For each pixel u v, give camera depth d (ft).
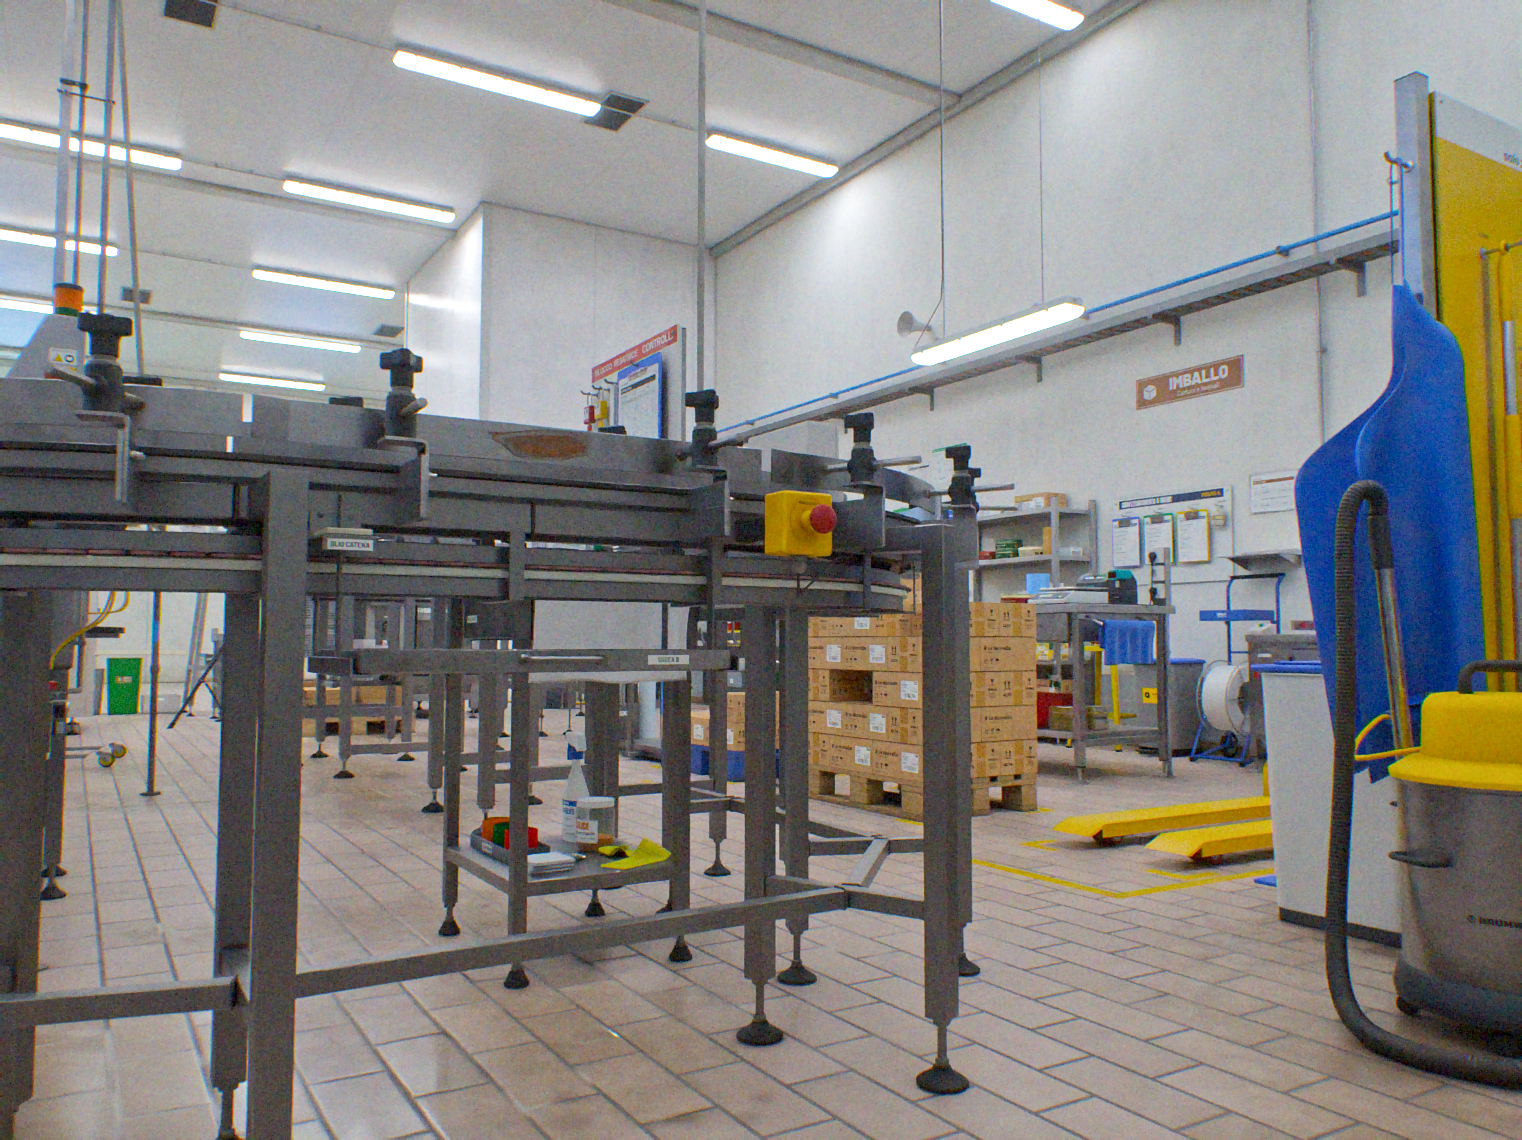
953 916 5.683
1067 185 26.391
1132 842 12.539
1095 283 25.560
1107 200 25.340
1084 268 25.856
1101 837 12.403
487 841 8.257
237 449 4.747
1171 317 23.534
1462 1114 5.311
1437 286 8.125
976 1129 5.138
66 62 16.166
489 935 8.519
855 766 15.122
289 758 3.931
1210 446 22.818
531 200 36.473
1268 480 21.650
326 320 50.141
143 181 34.615
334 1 25.155
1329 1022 6.597
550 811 14.759
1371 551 7.255
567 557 5.110
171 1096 5.495
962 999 7.010
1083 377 25.772
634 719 22.709
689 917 5.438
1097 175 25.616
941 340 22.180
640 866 7.832
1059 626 18.070
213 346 54.594
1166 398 23.771
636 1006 6.865
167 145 32.474
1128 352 24.687
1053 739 25.897
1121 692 24.514
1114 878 10.621
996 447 28.138
